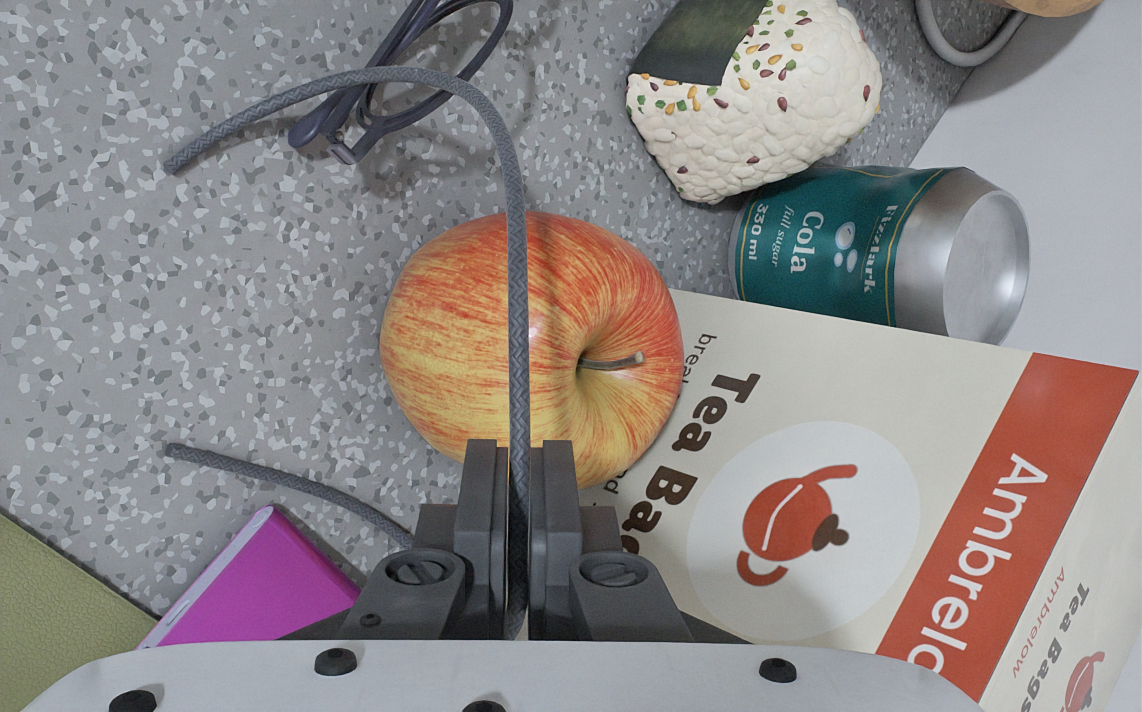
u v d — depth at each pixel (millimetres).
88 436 255
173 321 263
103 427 257
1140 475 262
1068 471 248
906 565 256
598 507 178
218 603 270
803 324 323
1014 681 235
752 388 318
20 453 245
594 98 339
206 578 274
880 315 344
